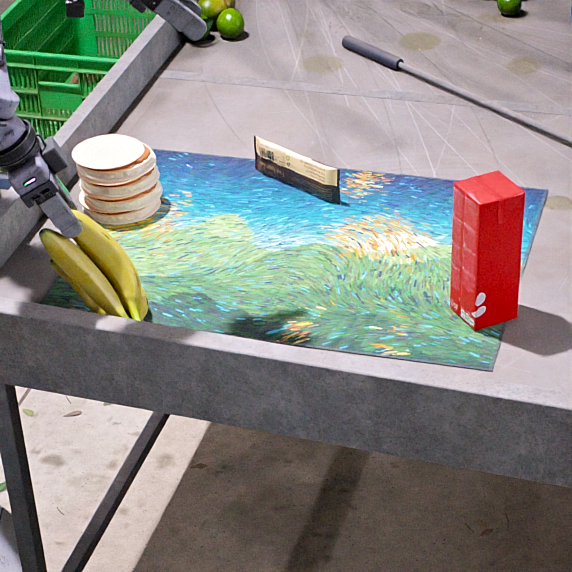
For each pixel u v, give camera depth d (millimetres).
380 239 2421
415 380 2011
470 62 2911
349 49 2966
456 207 2154
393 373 2025
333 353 2064
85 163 2430
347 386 2048
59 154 2071
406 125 2720
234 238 2437
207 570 2909
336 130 2714
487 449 2036
